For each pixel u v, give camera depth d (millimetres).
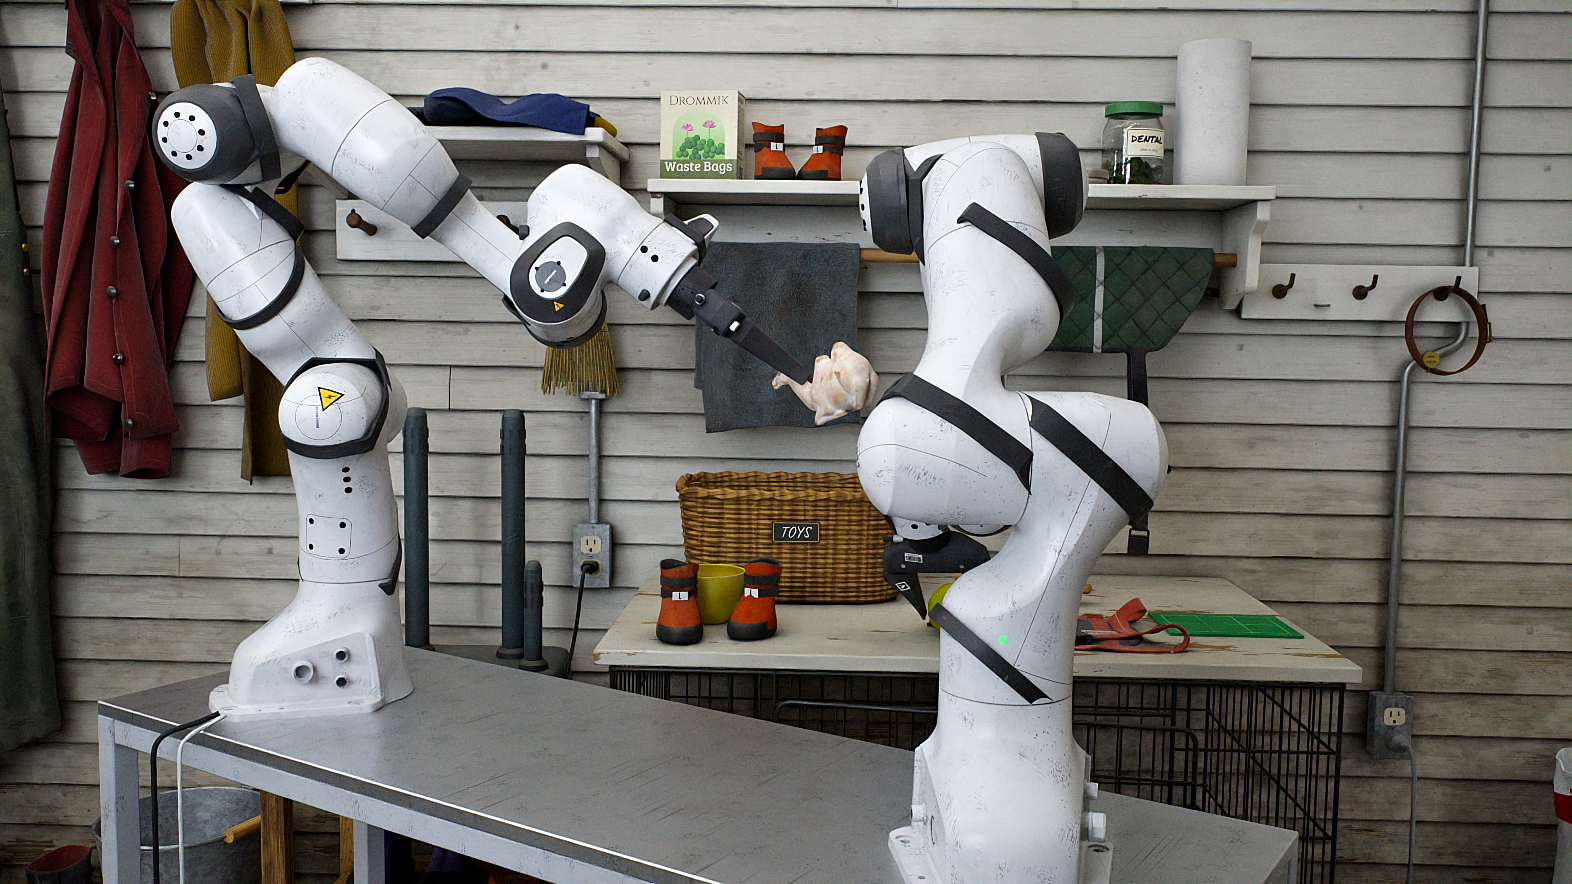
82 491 2326
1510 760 2278
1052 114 2211
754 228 2218
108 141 2130
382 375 1516
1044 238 1154
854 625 1851
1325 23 2184
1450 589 2254
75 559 2332
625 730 1447
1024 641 1062
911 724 2311
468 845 1211
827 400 1435
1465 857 2291
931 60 2213
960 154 1179
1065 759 1068
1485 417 2226
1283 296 2195
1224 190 1996
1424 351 2224
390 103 1440
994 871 1002
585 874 1135
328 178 2149
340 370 1461
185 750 1441
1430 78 2184
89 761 2364
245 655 1493
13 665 2250
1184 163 2093
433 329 2278
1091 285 2102
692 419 2277
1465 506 2241
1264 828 1192
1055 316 1131
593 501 2264
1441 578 2255
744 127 2169
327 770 1311
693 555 2000
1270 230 2212
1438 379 2223
